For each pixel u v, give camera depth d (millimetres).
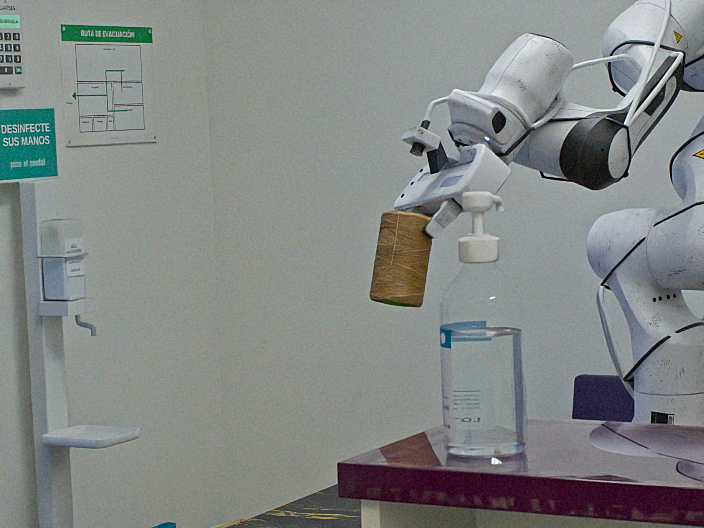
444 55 3703
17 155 3388
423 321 3783
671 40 2432
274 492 4012
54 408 3422
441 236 3744
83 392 3638
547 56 2272
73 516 3612
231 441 4058
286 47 3892
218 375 4048
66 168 3590
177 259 3912
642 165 3508
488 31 3648
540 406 3665
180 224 3921
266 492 4023
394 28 3755
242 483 4053
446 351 1502
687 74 2598
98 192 3677
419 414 3808
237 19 3949
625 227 2469
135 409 3786
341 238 3866
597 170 2269
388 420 3847
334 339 3897
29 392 3496
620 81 2457
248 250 3989
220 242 4024
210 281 4020
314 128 3875
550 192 3611
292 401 3966
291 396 3966
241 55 3952
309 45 3862
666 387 2436
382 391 3849
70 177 3600
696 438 1546
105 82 3685
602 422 1644
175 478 3909
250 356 4011
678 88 2411
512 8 3617
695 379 2435
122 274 3746
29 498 3497
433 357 3779
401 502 1479
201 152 3988
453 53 3692
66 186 3590
